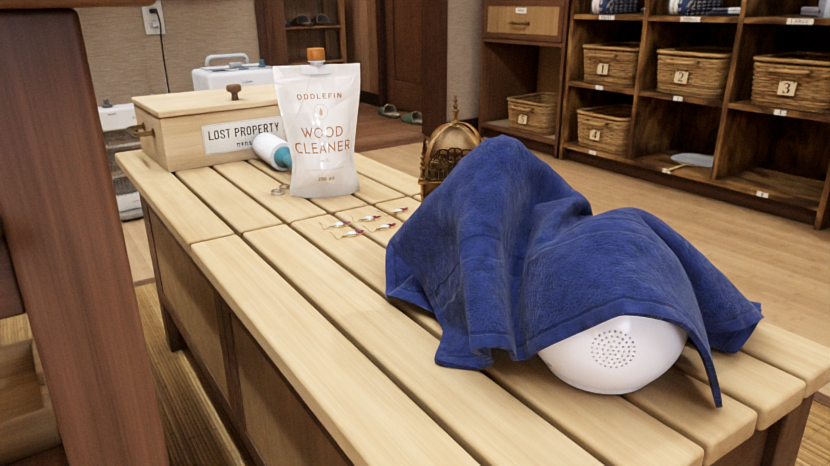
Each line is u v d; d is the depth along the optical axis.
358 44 4.132
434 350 0.495
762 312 1.403
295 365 0.477
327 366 0.475
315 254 0.683
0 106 0.233
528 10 2.686
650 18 2.200
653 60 2.299
